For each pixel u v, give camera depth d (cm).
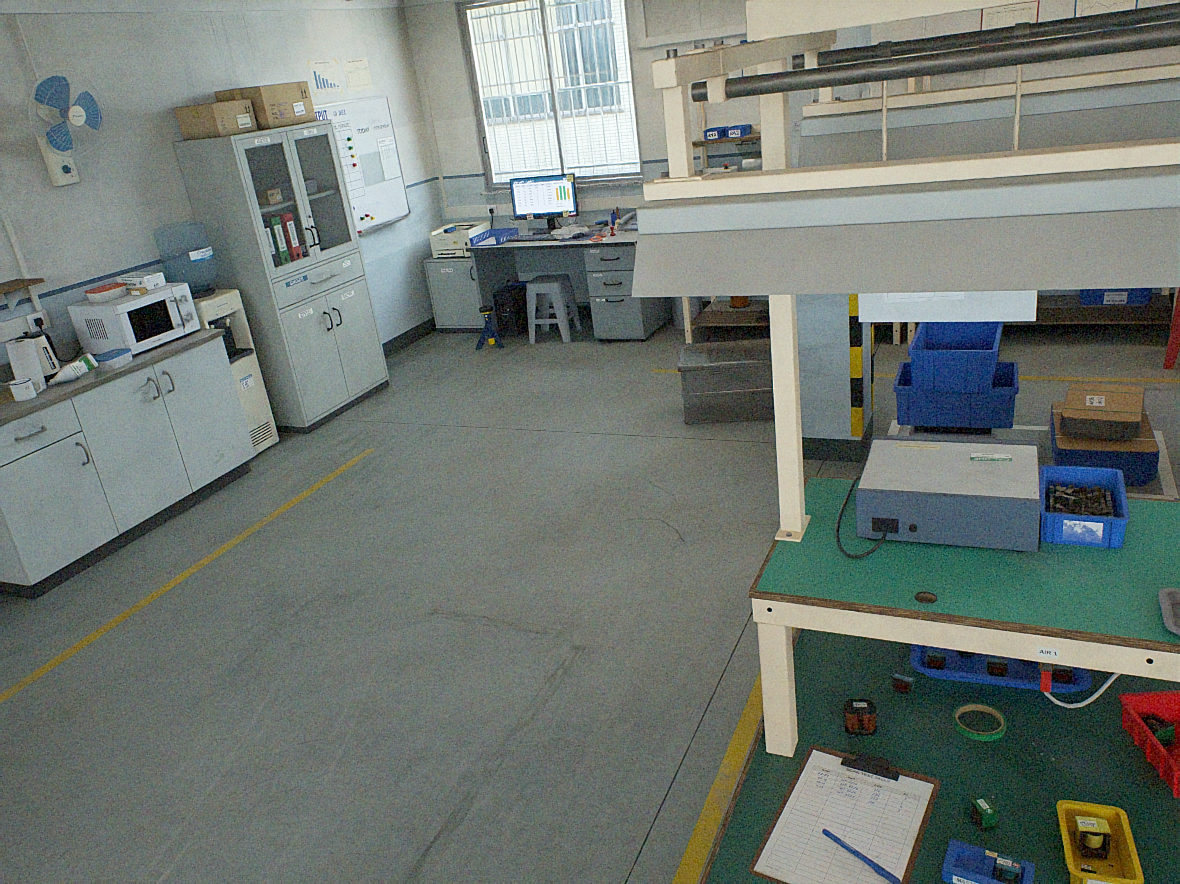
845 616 158.4
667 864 249.8
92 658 381.0
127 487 468.3
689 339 670.1
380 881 256.9
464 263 746.8
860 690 190.0
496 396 617.2
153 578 438.5
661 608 361.5
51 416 430.9
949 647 152.8
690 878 244.8
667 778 278.3
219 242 561.1
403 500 483.6
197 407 504.5
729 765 280.1
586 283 764.7
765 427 513.0
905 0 139.0
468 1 718.0
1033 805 158.6
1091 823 147.3
